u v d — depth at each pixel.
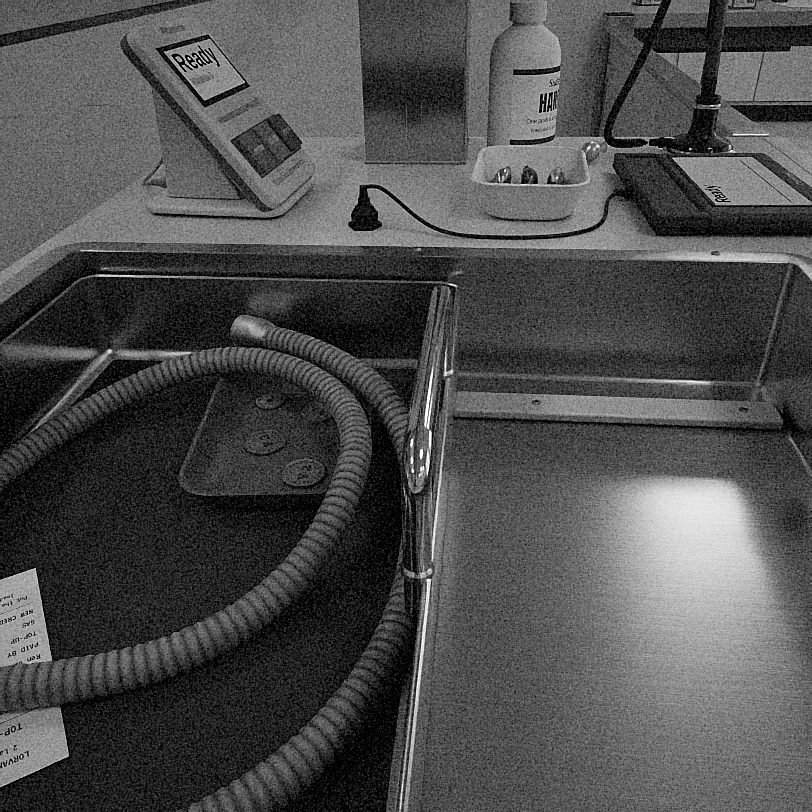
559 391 0.497
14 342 0.427
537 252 0.474
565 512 0.393
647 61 1.178
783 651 0.314
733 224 0.486
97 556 0.355
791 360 0.450
